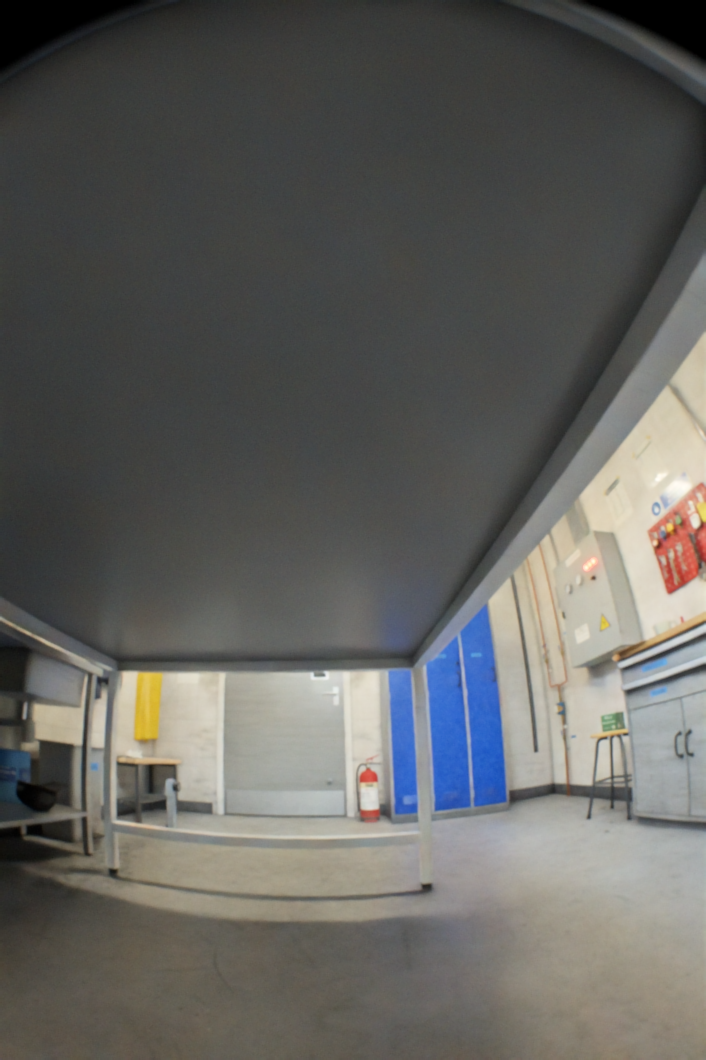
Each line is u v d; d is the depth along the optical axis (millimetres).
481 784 2571
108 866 1107
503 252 188
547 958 575
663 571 1748
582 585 2374
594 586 2232
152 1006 412
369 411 373
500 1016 415
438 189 141
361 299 243
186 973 561
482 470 466
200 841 1181
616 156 70
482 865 1361
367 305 249
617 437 332
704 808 1005
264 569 720
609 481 2155
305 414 373
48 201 82
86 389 281
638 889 766
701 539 1405
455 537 632
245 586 787
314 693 3182
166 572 699
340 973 632
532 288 216
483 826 2121
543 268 194
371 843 1221
